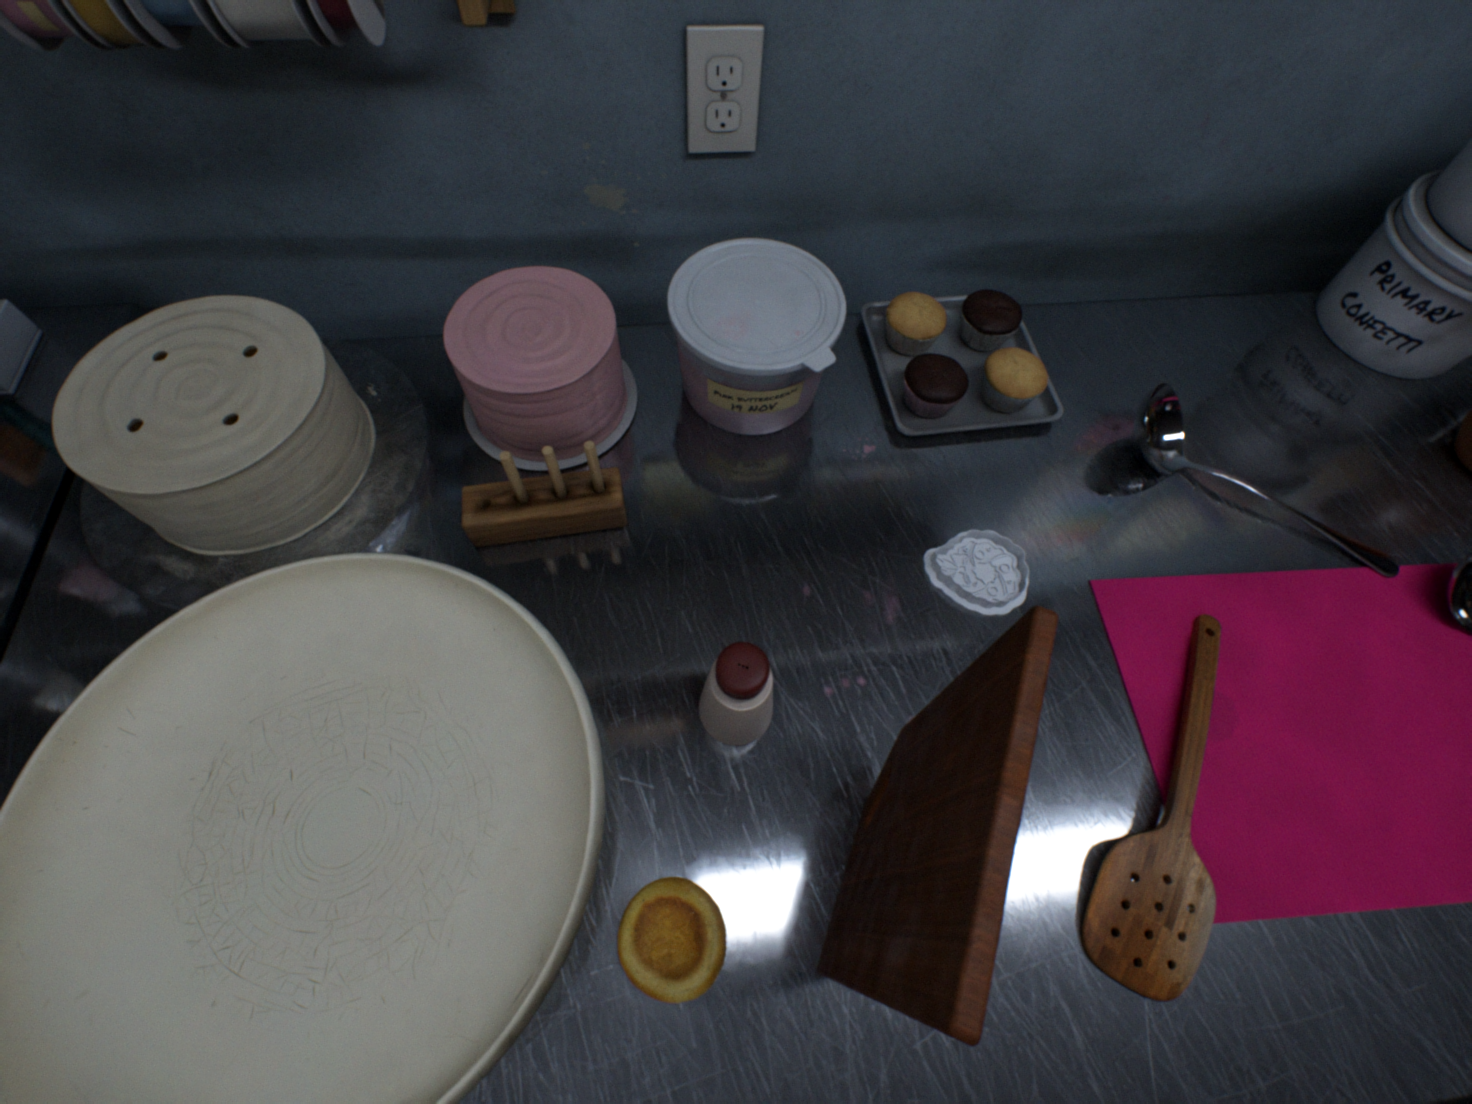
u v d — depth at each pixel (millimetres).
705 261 672
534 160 699
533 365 611
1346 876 537
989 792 276
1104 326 811
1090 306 826
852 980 381
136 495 526
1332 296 814
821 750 566
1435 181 719
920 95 688
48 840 471
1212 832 548
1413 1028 494
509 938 473
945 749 366
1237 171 809
